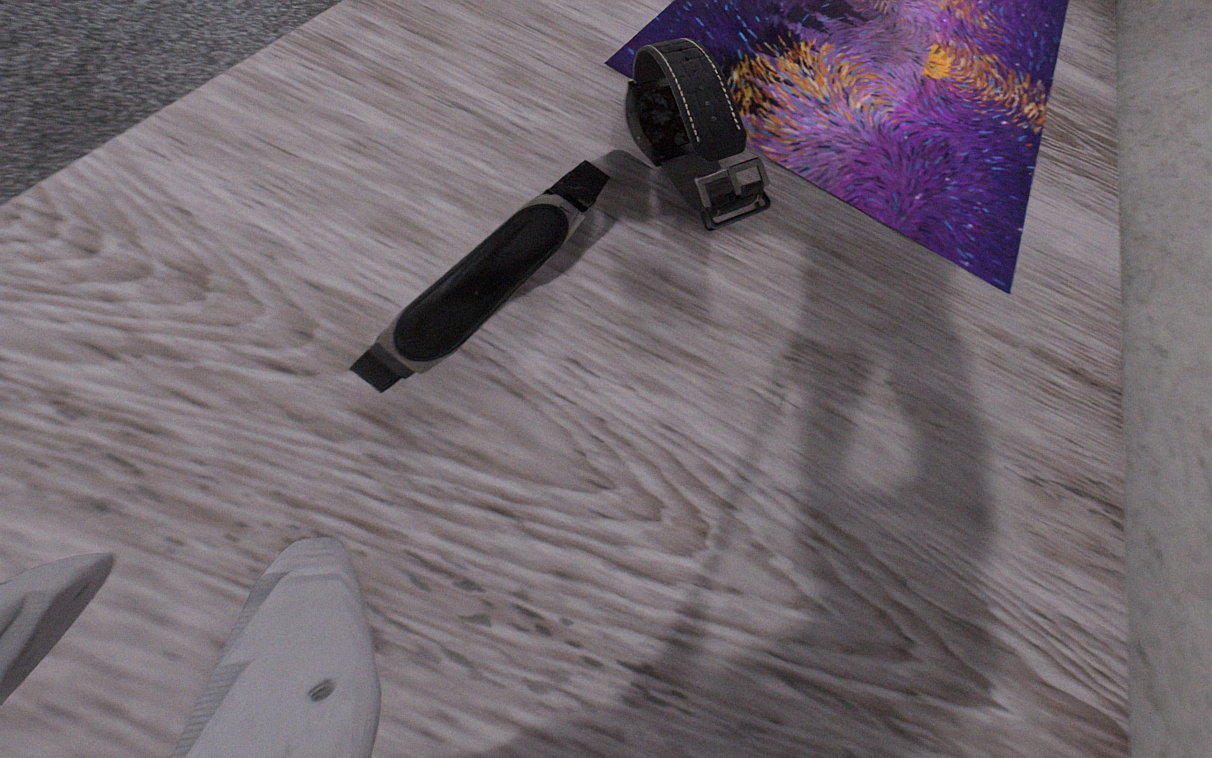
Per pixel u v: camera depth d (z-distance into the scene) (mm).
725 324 161
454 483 123
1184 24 303
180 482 110
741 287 168
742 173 192
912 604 136
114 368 117
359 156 156
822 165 203
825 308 173
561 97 187
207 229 135
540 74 189
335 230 144
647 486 133
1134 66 311
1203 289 202
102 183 134
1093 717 134
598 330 149
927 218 204
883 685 126
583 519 126
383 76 172
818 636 127
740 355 157
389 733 101
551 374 140
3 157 654
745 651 122
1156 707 141
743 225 181
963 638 135
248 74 160
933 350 176
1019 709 131
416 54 179
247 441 117
